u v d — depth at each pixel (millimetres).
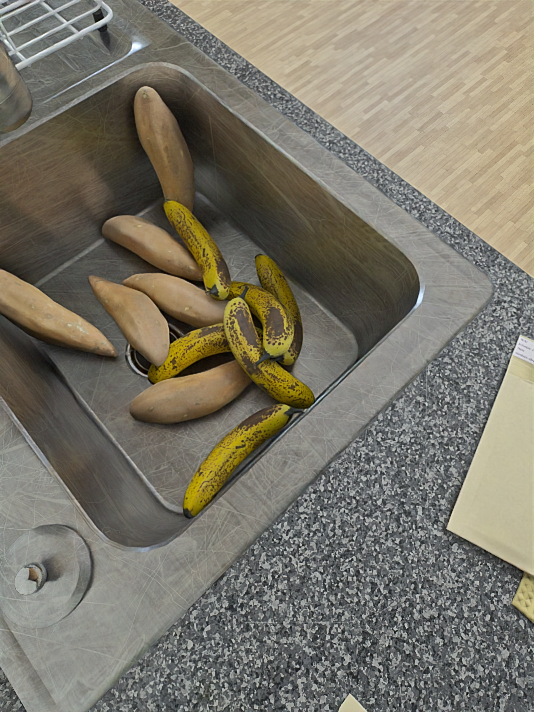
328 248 485
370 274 455
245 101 460
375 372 349
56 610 279
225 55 490
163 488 496
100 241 618
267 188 501
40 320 507
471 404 343
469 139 1663
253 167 495
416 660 279
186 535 303
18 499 310
